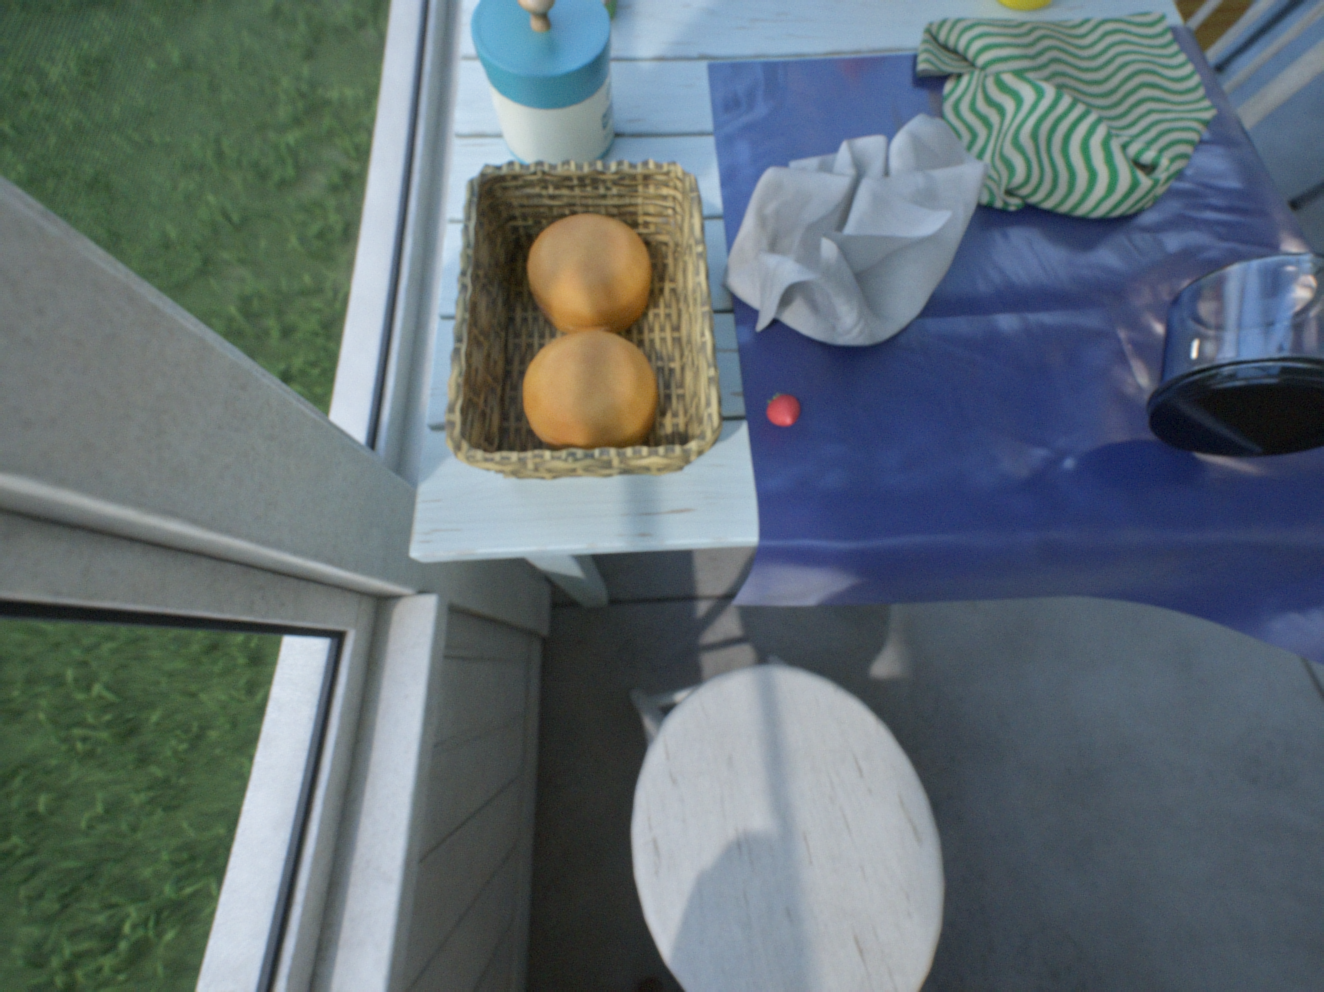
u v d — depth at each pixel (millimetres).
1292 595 432
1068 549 386
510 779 814
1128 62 513
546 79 405
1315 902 944
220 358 264
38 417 190
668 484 382
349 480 366
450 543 363
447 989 568
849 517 370
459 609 591
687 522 372
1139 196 450
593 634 1051
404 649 452
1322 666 1070
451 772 578
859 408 406
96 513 220
